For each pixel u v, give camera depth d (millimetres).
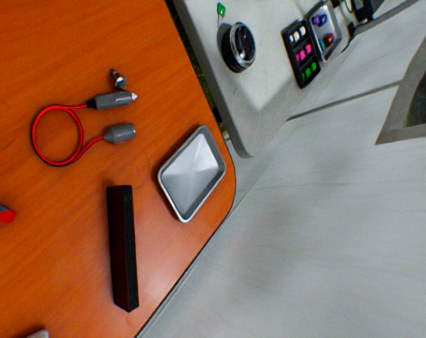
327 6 955
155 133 514
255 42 711
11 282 362
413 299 279
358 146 566
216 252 584
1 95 371
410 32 919
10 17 386
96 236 436
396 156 464
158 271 497
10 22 385
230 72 647
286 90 778
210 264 561
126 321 454
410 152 449
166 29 546
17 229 369
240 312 410
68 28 431
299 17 850
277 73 758
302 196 553
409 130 494
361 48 1128
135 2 508
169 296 561
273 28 762
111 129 442
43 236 388
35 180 387
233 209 691
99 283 432
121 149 472
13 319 362
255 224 575
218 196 596
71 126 425
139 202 484
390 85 692
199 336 422
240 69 639
